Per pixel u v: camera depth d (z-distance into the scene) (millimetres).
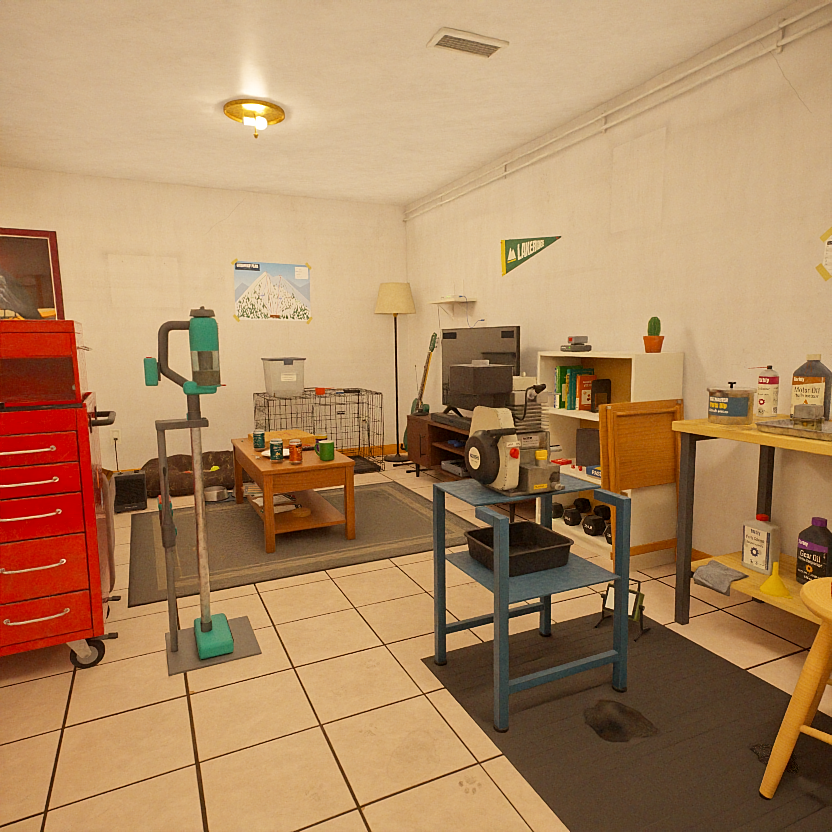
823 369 2060
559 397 3136
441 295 4764
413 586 2553
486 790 1415
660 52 2518
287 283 4902
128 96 2895
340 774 1472
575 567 1811
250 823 1335
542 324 3601
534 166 3577
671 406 2656
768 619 2241
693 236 2607
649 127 2789
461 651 2017
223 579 2646
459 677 1866
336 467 3048
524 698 1756
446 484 1872
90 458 1850
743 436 1893
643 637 2102
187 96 2891
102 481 2257
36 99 2943
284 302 4909
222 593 2517
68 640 1884
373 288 5223
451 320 4639
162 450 1952
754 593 1965
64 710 1755
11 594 1802
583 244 3233
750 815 1343
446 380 4305
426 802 1382
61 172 4177
